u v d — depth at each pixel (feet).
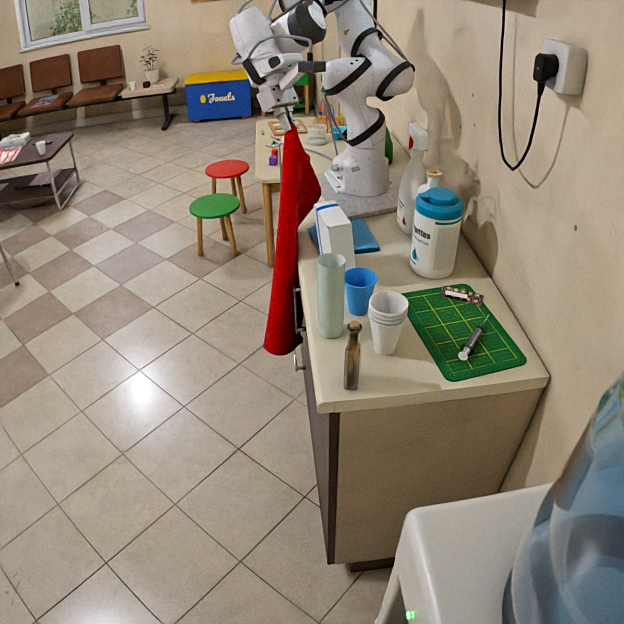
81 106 14.311
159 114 15.903
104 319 7.368
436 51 4.318
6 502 4.760
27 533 4.490
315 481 5.209
